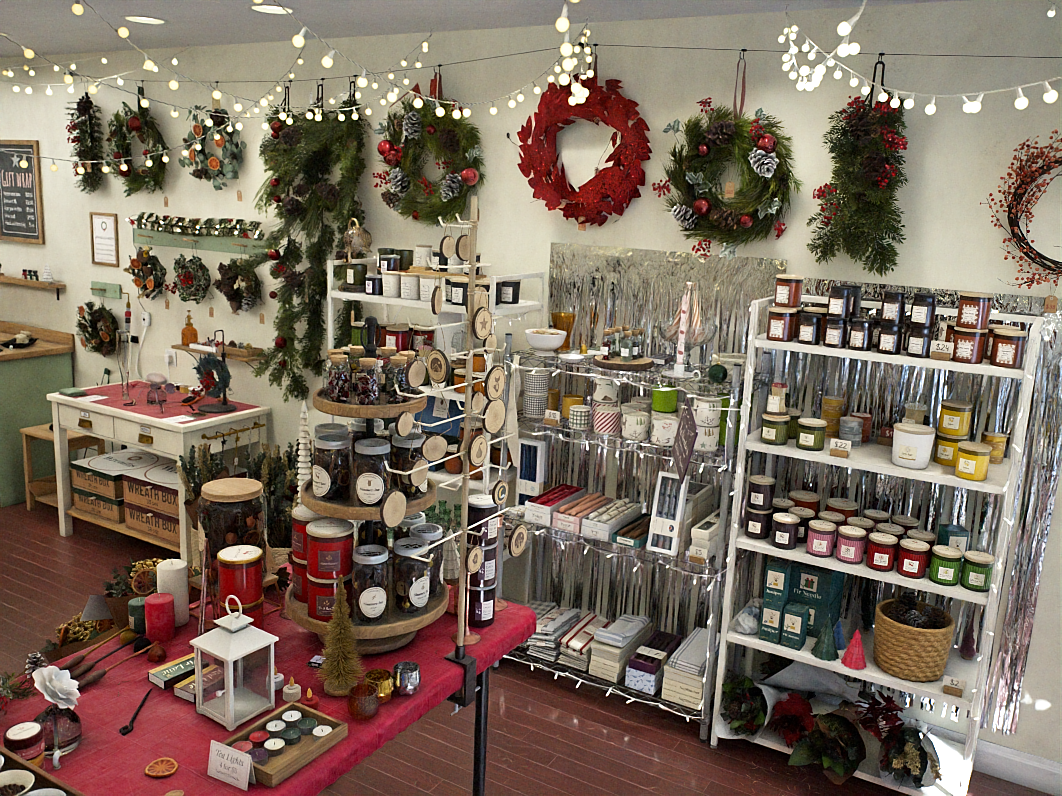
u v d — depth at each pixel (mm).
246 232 4363
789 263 3146
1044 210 2740
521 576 3922
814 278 3104
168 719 1855
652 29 3267
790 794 2902
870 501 3119
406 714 1942
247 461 4267
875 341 2761
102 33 4169
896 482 3069
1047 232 2744
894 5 2861
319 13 3446
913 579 2720
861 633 3039
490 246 3751
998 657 2986
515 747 3082
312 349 4131
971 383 2913
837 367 3110
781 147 3101
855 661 2847
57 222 5197
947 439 2724
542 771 2960
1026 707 2975
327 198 3927
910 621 2815
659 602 3589
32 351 5071
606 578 3708
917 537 2796
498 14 3306
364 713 1908
